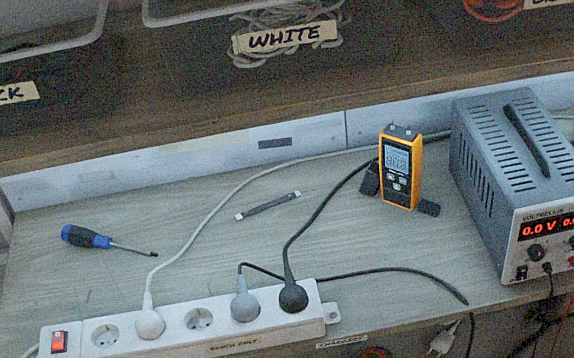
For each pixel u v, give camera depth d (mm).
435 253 972
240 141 1108
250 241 1028
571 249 880
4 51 798
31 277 1019
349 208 1057
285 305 863
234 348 877
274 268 985
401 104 1110
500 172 866
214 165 1134
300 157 1155
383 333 897
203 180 1140
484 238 960
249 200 1093
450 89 732
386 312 908
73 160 712
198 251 1024
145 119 721
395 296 925
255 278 975
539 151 856
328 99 714
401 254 978
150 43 838
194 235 1042
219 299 898
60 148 702
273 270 983
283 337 878
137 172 1116
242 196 1101
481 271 939
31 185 1096
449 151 1127
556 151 884
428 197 1055
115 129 714
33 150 705
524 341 1180
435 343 1185
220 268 996
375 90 716
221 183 1129
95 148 707
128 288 985
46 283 1007
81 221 1099
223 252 1018
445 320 902
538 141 902
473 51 750
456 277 937
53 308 970
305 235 1025
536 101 965
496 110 959
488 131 927
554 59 726
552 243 862
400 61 749
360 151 1150
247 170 1146
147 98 750
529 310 1227
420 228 1010
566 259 894
